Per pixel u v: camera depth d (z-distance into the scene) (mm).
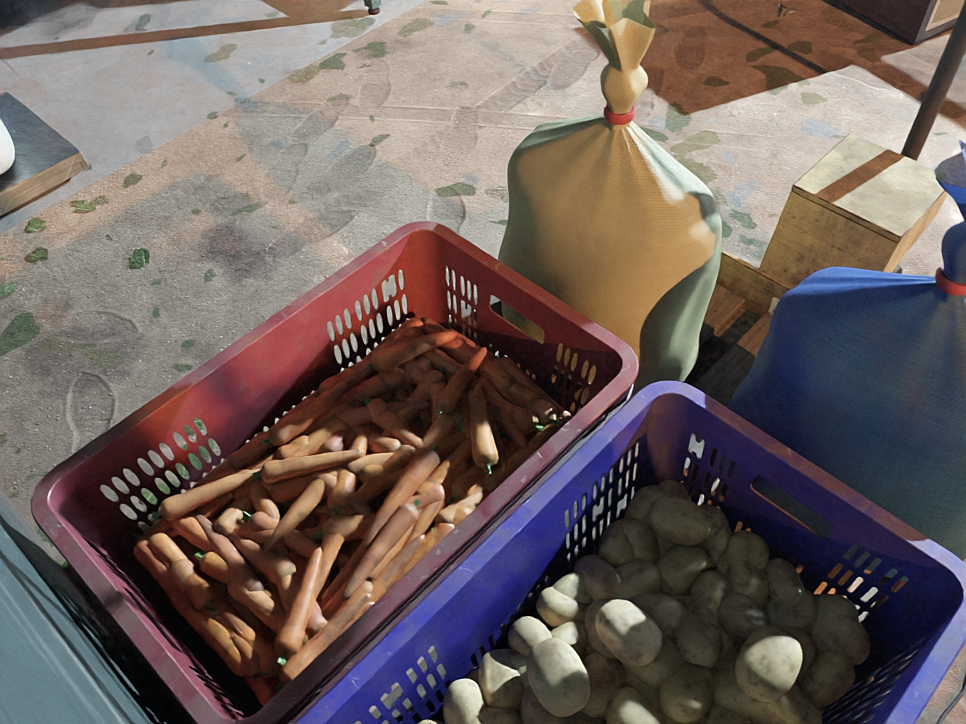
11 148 2066
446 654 1030
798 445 1186
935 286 1014
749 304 1711
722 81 2380
